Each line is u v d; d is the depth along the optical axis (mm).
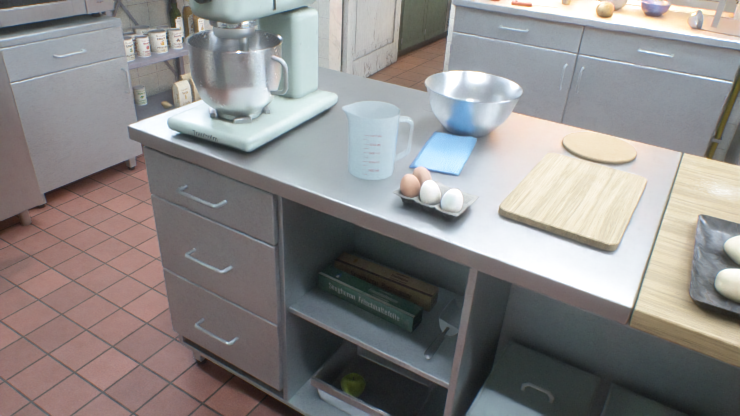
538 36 2833
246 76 1324
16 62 2428
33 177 2516
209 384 1887
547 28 2795
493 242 1079
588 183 1278
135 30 3318
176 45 3398
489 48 2992
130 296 2254
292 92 1582
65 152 2753
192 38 1400
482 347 1415
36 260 2428
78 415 1755
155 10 3653
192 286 1673
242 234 1442
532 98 2979
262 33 1472
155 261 2464
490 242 1078
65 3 2566
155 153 1497
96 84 2783
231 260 1513
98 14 2792
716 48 2455
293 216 1405
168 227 1611
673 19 2746
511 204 1175
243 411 1799
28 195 2522
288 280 1479
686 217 1201
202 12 1290
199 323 1701
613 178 1307
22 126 2535
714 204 1259
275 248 1399
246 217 1403
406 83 4836
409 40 5488
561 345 1491
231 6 1250
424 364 1364
